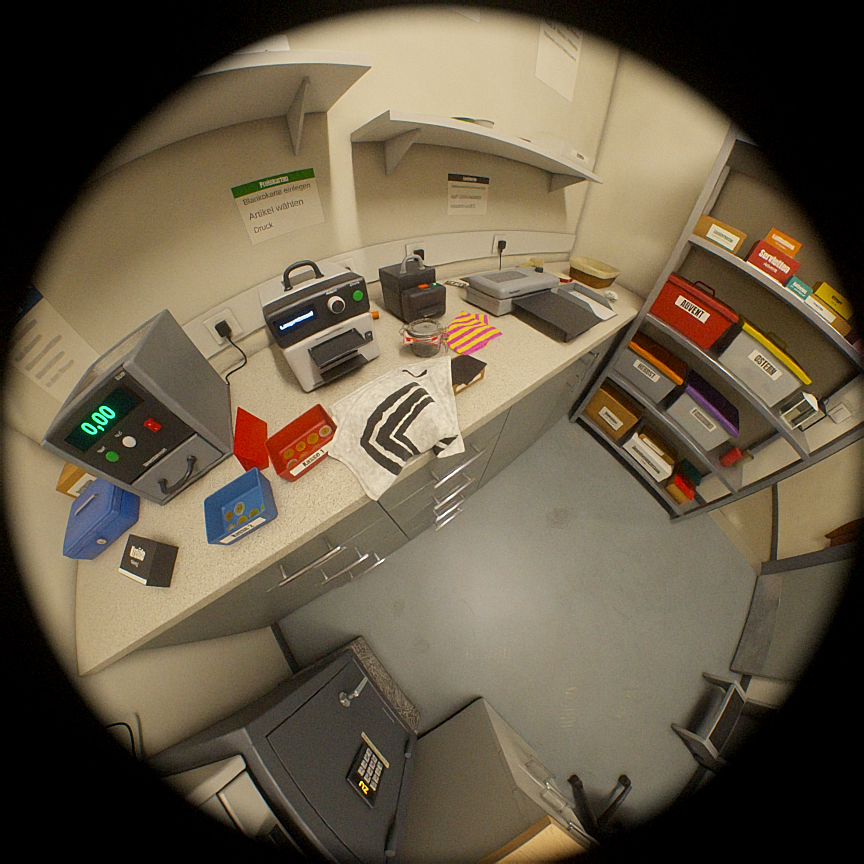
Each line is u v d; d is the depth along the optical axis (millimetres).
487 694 705
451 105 308
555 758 477
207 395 356
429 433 337
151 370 200
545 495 1250
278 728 219
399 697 660
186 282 327
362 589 990
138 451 225
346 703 416
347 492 348
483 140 338
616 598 896
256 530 306
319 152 297
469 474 813
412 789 309
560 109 375
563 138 490
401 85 228
